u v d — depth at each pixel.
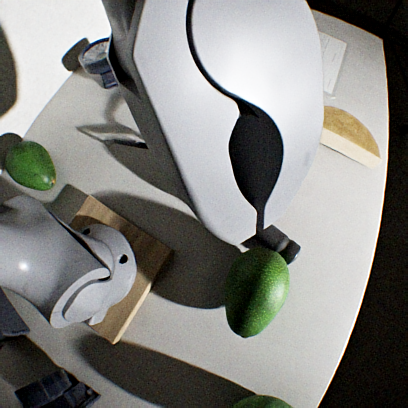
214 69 0.056
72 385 0.221
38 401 0.167
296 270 0.282
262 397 0.205
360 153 0.304
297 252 0.260
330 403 0.898
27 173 0.271
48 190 0.322
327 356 0.247
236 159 0.121
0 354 0.243
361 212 0.302
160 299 0.275
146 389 0.240
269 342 0.257
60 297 0.133
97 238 0.259
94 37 0.403
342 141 0.302
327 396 0.914
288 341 0.256
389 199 1.221
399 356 0.943
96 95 0.375
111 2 0.054
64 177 0.327
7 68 0.260
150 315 0.269
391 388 0.884
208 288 0.279
